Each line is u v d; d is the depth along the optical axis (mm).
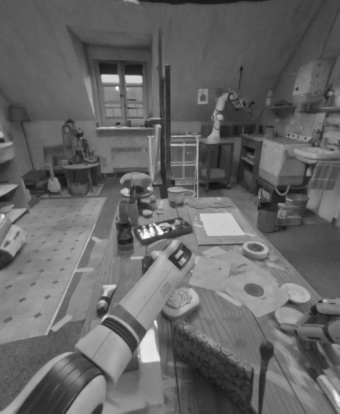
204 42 3434
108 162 4823
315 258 2336
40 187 3854
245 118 4756
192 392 557
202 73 3832
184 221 1250
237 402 535
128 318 423
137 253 1050
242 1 3122
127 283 876
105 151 4737
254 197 3844
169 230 1194
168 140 1645
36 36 3299
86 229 2851
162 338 674
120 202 1272
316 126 3213
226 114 4621
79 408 319
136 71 4320
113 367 374
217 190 4171
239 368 503
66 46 3377
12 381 1370
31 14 3138
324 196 3113
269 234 2755
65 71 3658
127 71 4306
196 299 763
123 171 4913
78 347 391
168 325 712
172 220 1307
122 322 416
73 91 3946
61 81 3790
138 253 1050
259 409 516
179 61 3633
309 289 857
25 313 1732
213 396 552
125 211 1228
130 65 4257
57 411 313
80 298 1845
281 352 645
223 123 4775
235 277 901
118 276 911
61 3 3040
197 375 587
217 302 794
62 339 1539
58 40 3321
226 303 791
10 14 3164
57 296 1867
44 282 2013
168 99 1549
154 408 533
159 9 3084
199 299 805
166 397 549
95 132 4587
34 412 317
